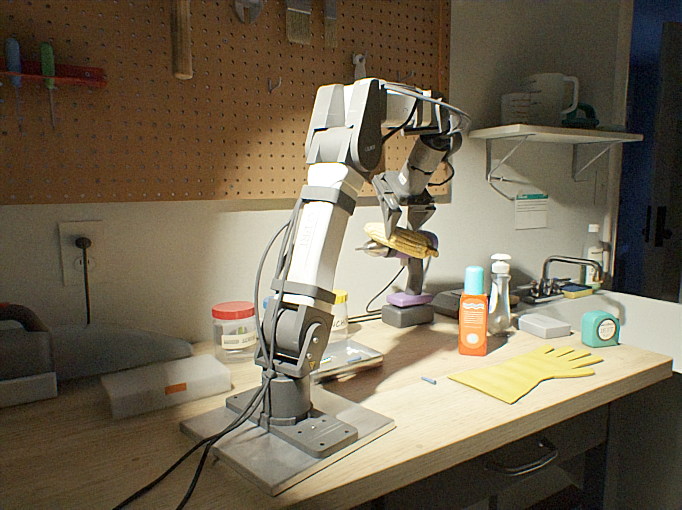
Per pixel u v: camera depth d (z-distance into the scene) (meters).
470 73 1.305
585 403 0.755
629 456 1.021
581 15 1.513
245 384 0.785
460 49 1.277
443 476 0.690
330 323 0.641
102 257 0.891
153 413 0.688
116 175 0.870
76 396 0.746
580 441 0.864
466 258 1.384
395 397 0.732
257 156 1.002
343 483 0.527
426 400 0.721
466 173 1.343
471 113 1.325
